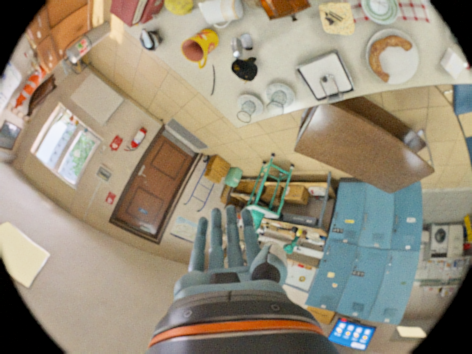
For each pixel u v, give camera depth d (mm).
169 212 2968
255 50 415
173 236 2879
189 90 1774
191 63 544
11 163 707
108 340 363
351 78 351
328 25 232
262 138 2107
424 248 1700
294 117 1542
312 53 349
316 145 1122
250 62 427
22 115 723
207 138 2728
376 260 1129
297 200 2380
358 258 1303
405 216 1099
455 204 865
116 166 2247
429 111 601
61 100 1441
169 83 1760
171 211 2893
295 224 2003
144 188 2742
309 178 2521
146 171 2785
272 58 420
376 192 1534
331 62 328
